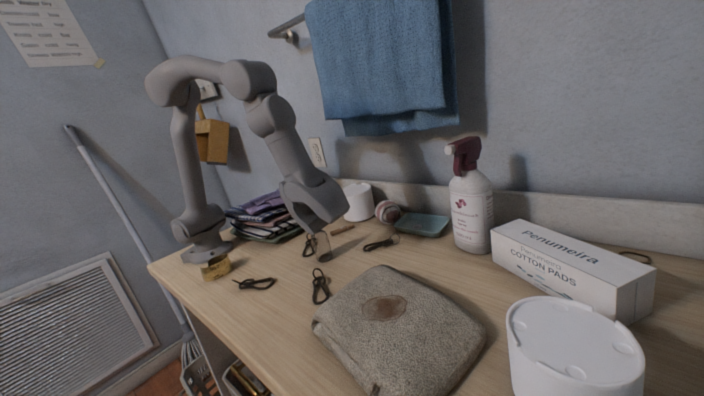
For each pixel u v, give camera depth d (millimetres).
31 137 1310
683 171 496
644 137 508
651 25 462
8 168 1277
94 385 1529
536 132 597
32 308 1349
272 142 543
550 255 450
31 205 1325
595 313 324
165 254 1668
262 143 1333
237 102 1333
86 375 1491
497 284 509
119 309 1545
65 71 1363
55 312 1401
